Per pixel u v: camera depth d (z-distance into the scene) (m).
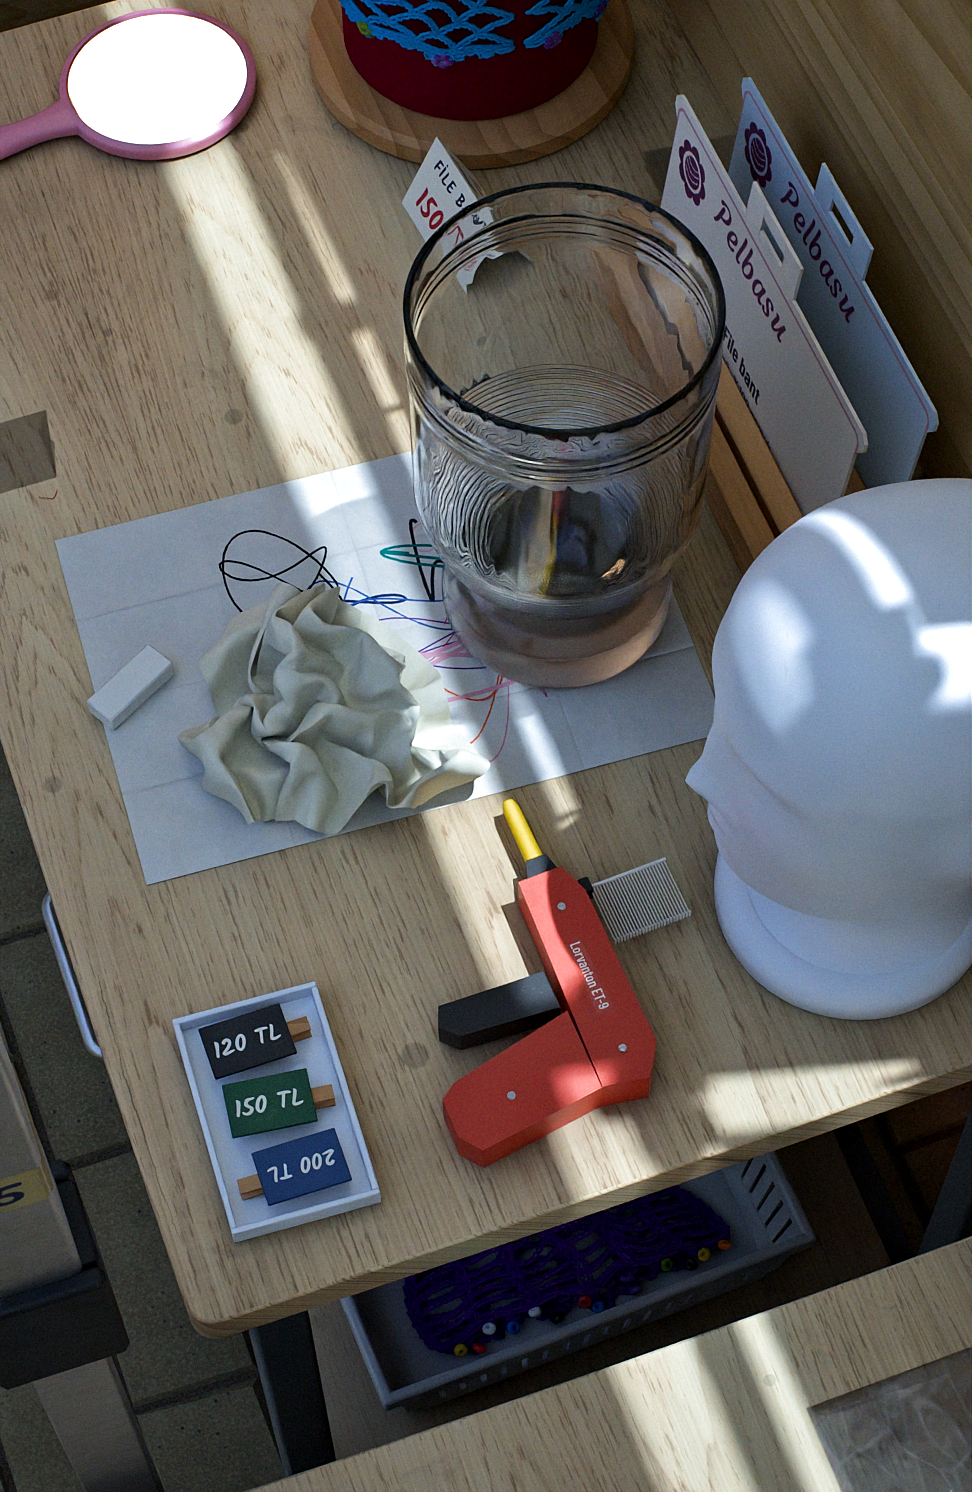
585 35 1.625
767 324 1.467
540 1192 1.332
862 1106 1.357
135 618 1.488
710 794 1.267
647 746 1.448
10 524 1.518
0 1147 0.932
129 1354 2.096
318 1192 1.329
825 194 1.449
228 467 1.535
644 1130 1.347
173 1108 1.353
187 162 1.642
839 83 1.467
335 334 1.579
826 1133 1.993
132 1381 2.086
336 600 1.461
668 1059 1.365
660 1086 1.358
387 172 1.637
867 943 1.350
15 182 1.636
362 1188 1.330
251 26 1.695
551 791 1.437
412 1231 1.323
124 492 1.528
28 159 1.645
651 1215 1.946
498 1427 1.306
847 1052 1.366
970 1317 1.330
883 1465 1.295
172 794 1.436
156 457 1.539
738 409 1.515
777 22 1.527
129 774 1.442
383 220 1.619
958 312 1.410
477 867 1.416
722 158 1.641
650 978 1.386
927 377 1.480
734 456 1.515
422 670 1.461
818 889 1.270
